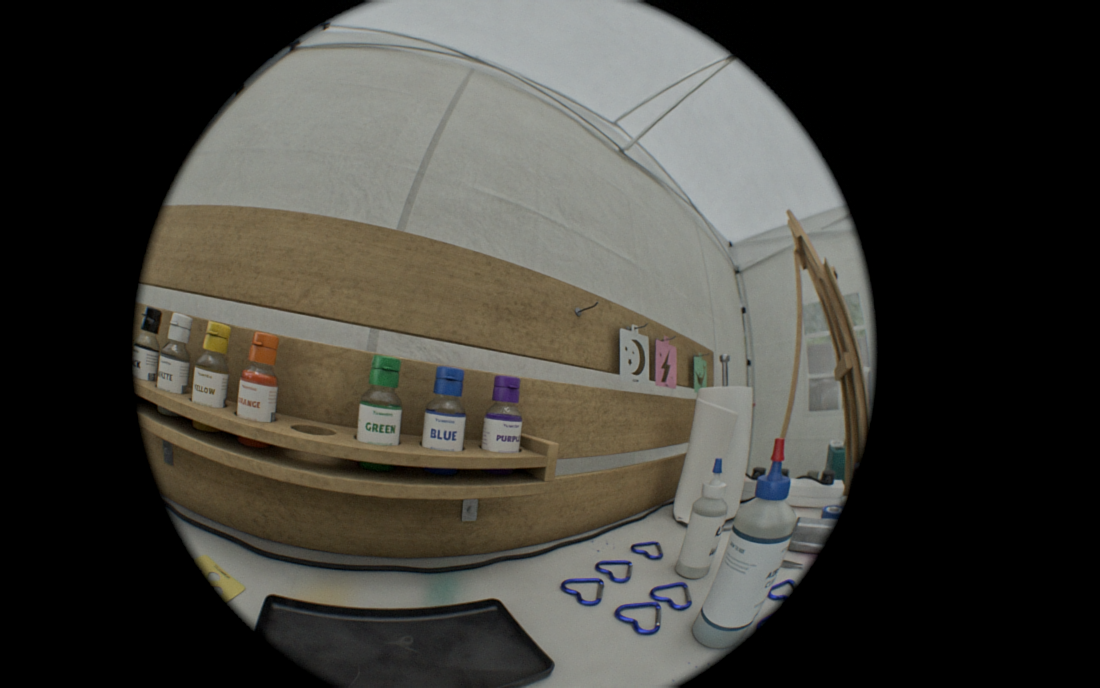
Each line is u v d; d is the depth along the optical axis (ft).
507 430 0.764
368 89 1.457
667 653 0.269
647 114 2.875
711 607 0.304
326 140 1.307
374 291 0.810
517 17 1.596
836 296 1.043
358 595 0.468
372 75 1.470
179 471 0.364
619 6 1.189
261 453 0.444
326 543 0.616
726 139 2.819
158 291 0.652
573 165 2.412
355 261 0.786
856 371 0.795
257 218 0.608
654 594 0.529
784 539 0.245
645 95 2.561
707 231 4.471
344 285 0.764
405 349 1.497
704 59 1.569
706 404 1.170
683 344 1.638
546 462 0.731
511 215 1.944
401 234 0.867
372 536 0.696
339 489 0.484
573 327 1.162
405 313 0.851
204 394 0.384
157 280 0.357
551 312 1.117
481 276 0.991
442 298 0.914
